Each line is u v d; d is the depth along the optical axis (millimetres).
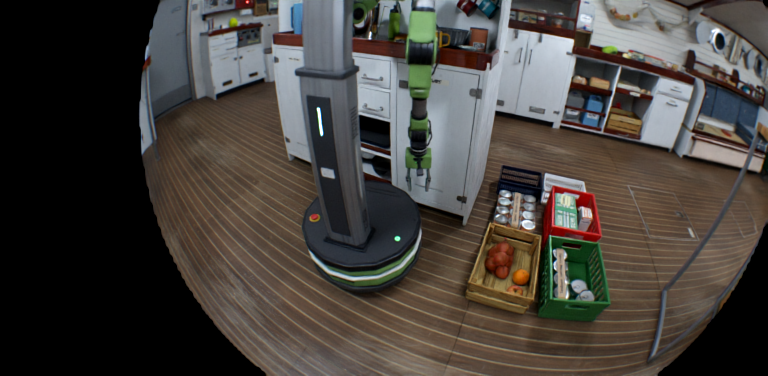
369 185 1202
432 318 843
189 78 2204
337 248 827
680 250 1135
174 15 1617
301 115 1455
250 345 434
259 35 2989
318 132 664
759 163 1828
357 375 546
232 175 1359
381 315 819
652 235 1297
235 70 2682
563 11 2827
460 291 979
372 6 1005
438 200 1351
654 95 2347
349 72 633
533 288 875
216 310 473
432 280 1018
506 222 1266
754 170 1892
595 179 1896
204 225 895
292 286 827
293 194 1365
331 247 825
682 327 604
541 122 2854
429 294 948
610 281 1016
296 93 1406
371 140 1399
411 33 666
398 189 1208
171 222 716
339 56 607
